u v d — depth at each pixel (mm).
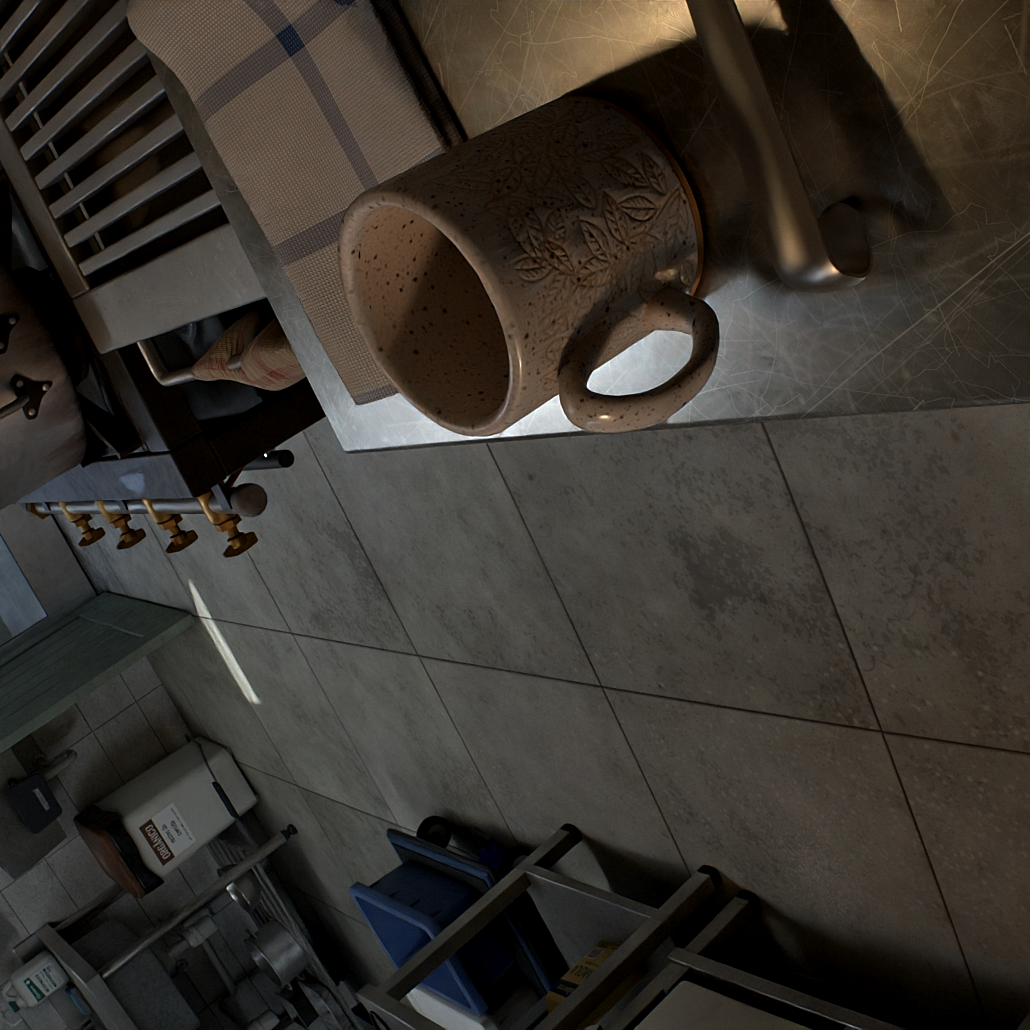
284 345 884
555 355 384
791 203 349
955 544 1605
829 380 409
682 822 2486
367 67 485
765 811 2249
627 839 2695
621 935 2571
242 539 1350
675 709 2293
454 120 477
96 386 1724
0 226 1185
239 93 522
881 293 375
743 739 2184
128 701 4799
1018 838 1793
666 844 2581
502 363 440
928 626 1716
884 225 361
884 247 366
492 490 2363
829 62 346
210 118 534
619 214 389
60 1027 4615
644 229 394
